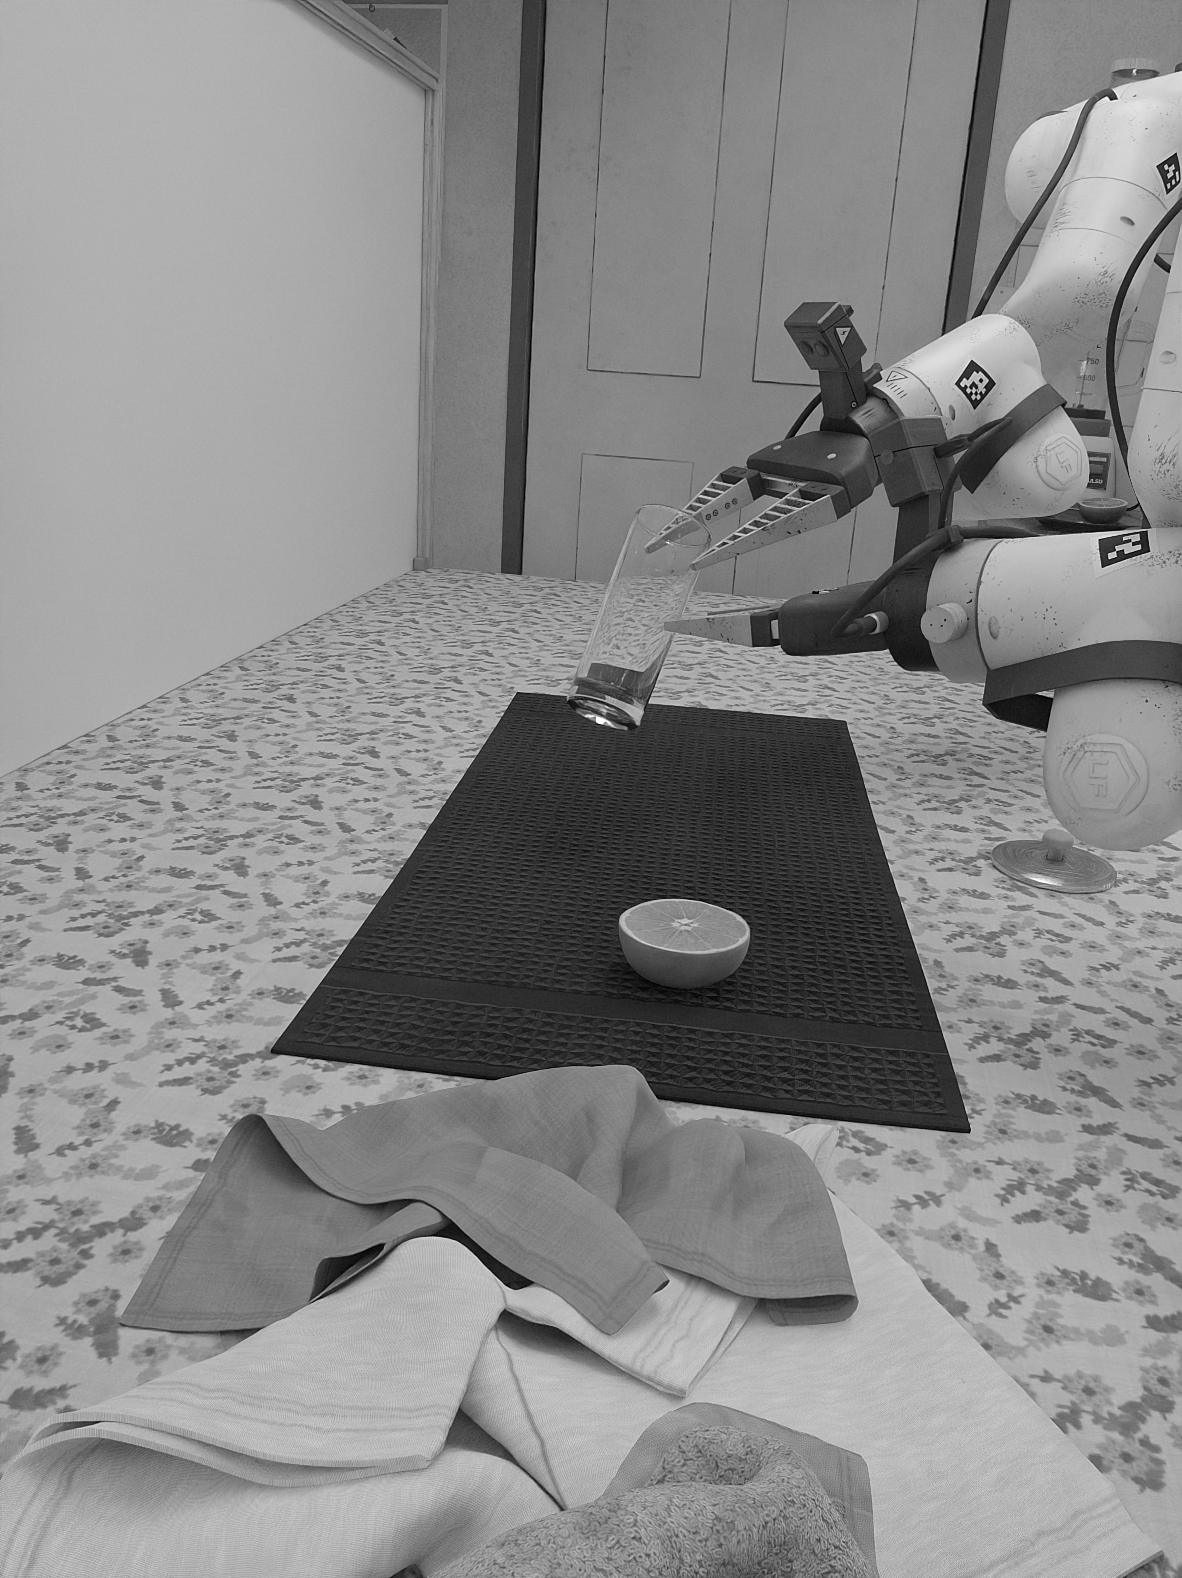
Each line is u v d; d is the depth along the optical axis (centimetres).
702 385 241.9
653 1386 38.9
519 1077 54.0
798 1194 47.6
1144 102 89.8
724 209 231.2
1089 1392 42.0
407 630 146.9
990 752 113.7
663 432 246.3
